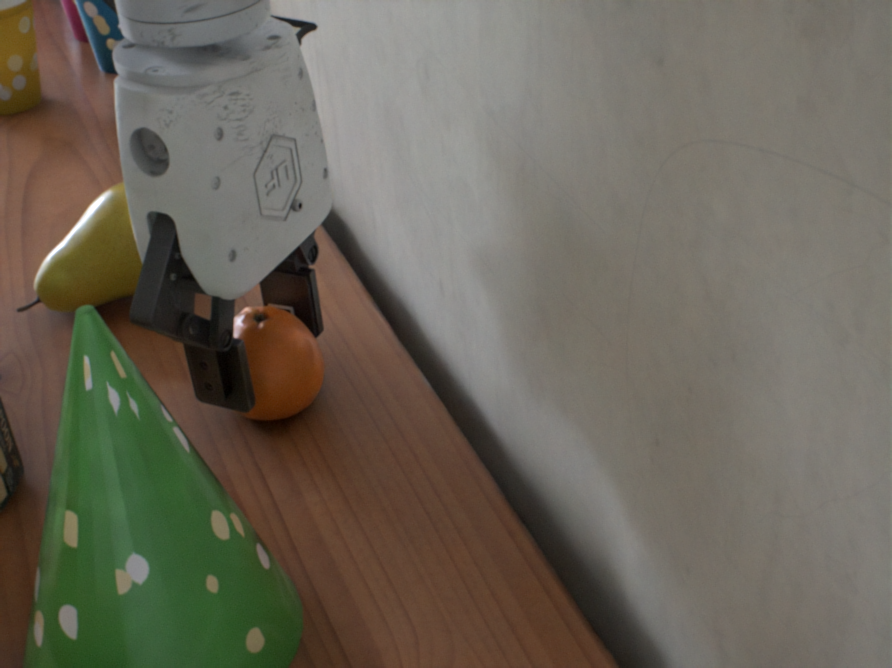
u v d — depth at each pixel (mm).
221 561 442
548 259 491
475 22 505
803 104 306
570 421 511
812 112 303
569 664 465
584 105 425
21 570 523
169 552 426
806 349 331
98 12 995
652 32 369
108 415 408
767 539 377
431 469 567
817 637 362
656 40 368
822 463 337
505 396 585
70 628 433
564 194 460
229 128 498
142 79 490
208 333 544
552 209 475
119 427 411
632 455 459
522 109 479
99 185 847
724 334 371
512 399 576
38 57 1078
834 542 341
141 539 421
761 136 327
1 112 965
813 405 334
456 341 640
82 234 681
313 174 567
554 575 506
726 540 403
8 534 543
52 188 846
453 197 587
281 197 544
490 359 593
